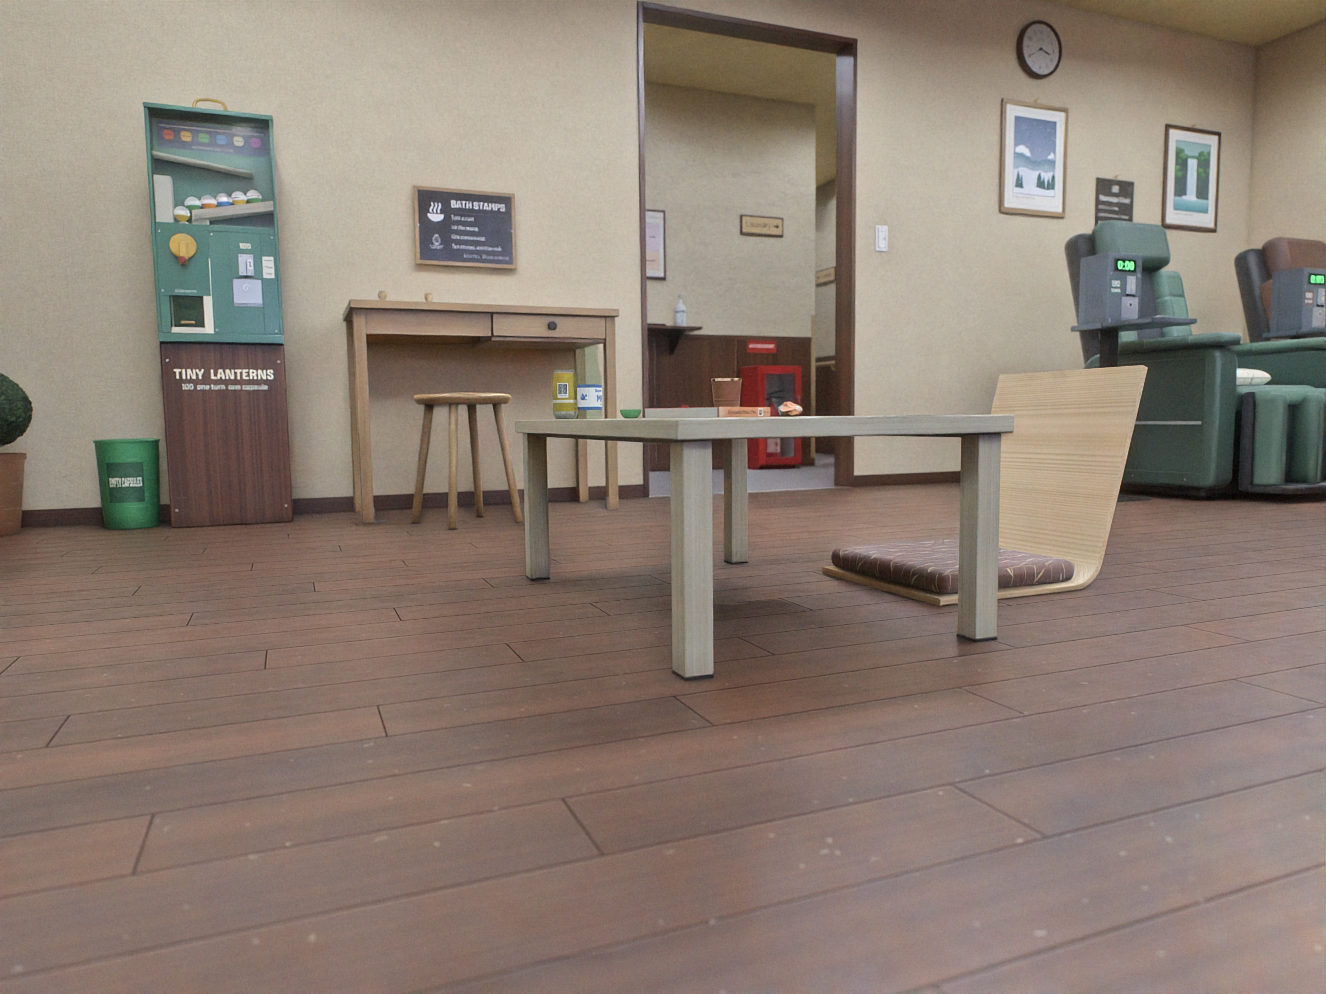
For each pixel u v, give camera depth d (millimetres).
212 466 3066
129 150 3150
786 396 6133
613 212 3837
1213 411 3424
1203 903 646
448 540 2646
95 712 1105
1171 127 5005
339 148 3407
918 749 950
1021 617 1558
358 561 2270
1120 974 566
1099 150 4841
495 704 1117
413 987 562
